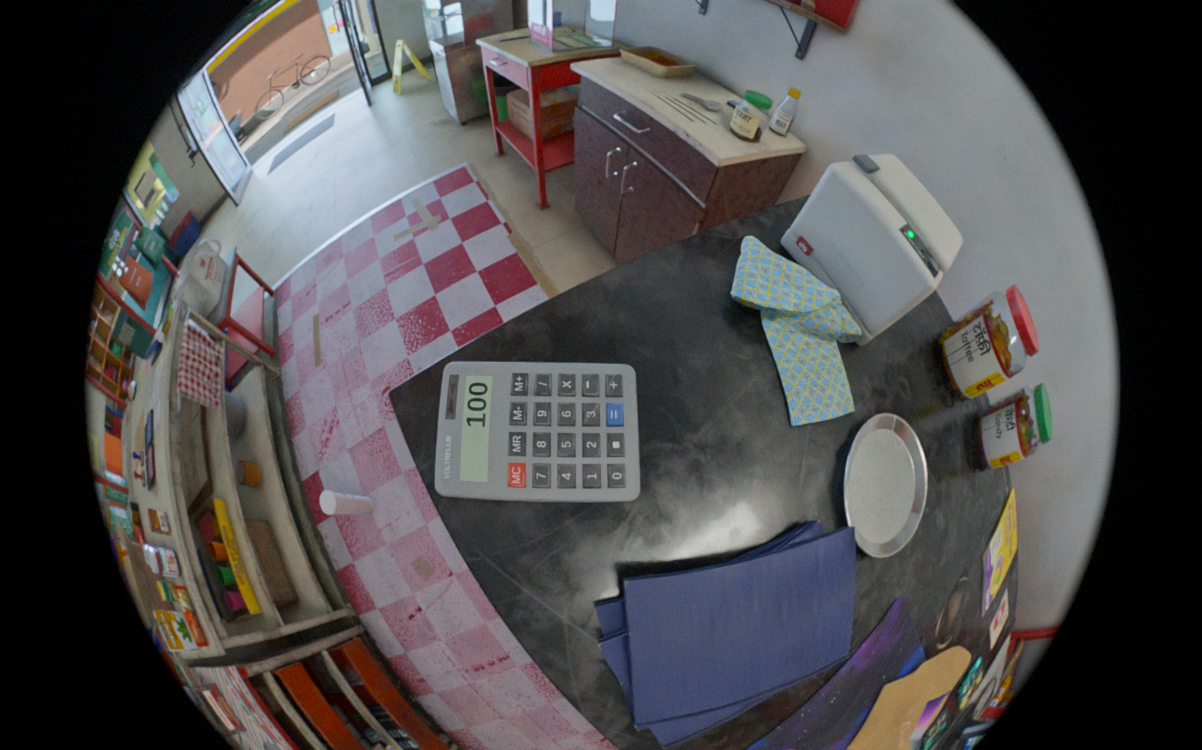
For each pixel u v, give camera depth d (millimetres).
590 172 1104
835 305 274
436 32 1360
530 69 825
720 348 295
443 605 979
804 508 254
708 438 270
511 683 896
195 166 937
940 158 340
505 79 1513
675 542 244
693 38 673
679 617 197
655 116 652
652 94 672
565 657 210
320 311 1306
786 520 251
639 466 251
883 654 197
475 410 248
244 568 532
